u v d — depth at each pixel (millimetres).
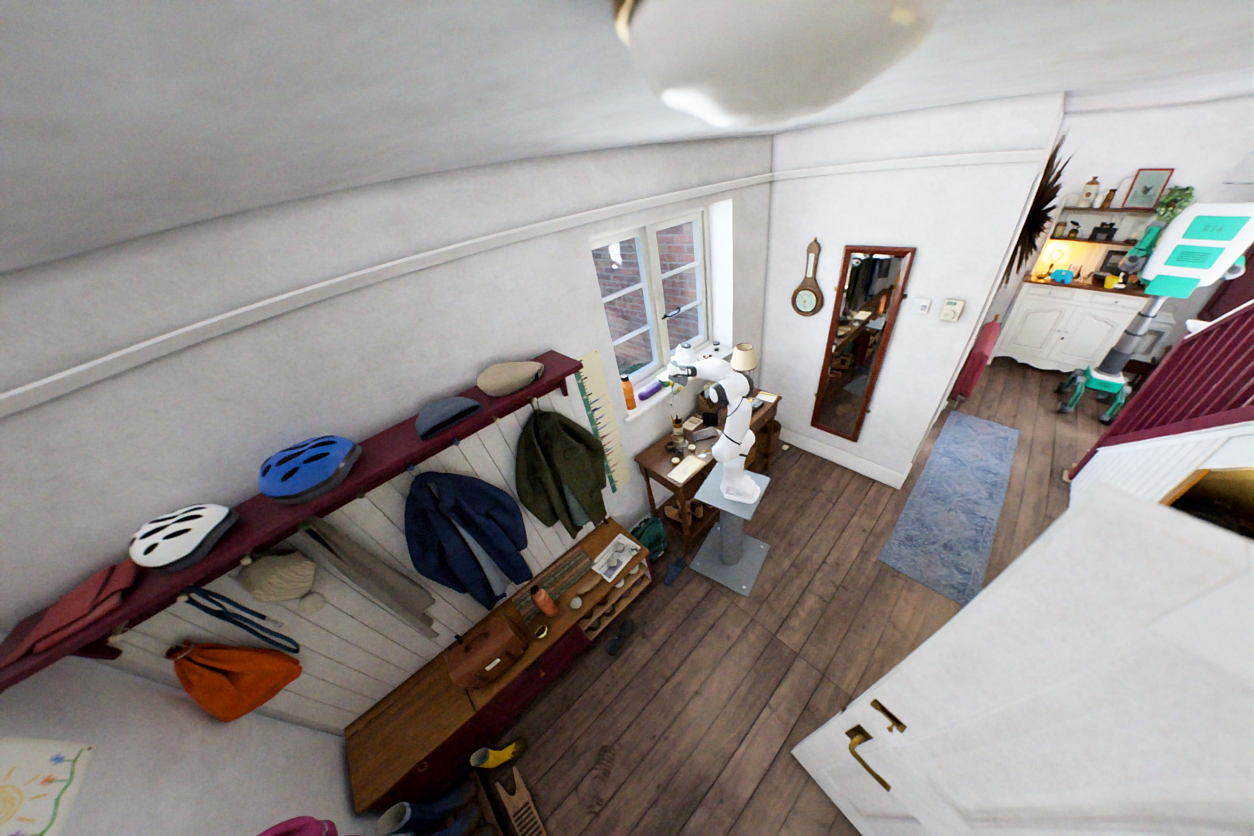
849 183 1808
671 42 213
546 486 1643
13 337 568
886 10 172
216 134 317
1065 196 2762
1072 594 313
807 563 2234
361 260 946
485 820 1452
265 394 906
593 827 1398
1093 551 284
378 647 1438
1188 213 1827
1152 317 2251
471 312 1215
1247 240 1712
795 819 1317
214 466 879
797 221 2124
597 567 1961
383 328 1049
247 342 841
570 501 1834
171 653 905
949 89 944
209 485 884
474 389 1302
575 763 1596
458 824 1389
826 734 1041
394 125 465
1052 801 439
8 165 237
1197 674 252
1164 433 1471
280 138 386
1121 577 272
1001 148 1309
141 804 712
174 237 683
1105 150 2457
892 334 2063
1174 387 1563
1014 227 1413
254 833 894
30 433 622
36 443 632
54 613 662
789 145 1918
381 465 985
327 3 187
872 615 1907
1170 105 1999
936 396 2052
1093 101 1502
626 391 1984
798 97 235
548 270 1351
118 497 757
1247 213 1658
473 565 1533
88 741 698
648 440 2257
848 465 2812
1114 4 341
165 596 714
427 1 214
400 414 1180
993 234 1482
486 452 1459
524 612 1807
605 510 2081
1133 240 2536
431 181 984
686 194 1655
